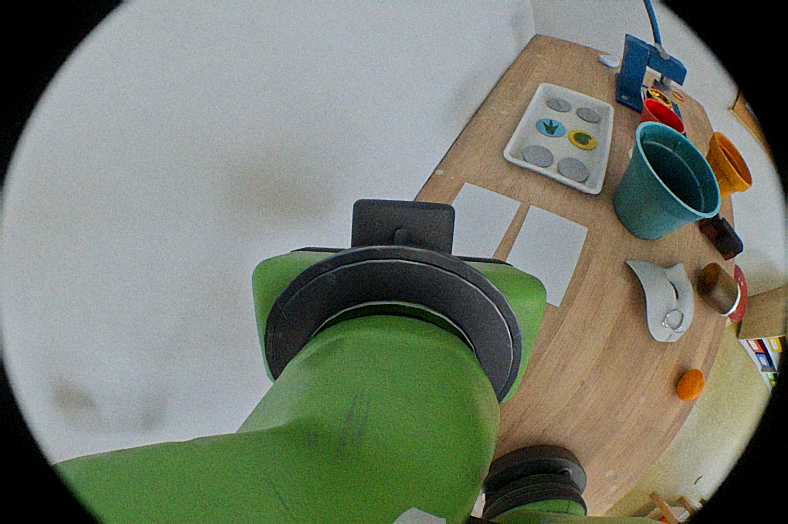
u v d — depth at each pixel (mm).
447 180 420
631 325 249
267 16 90
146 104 76
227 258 213
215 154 151
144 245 133
